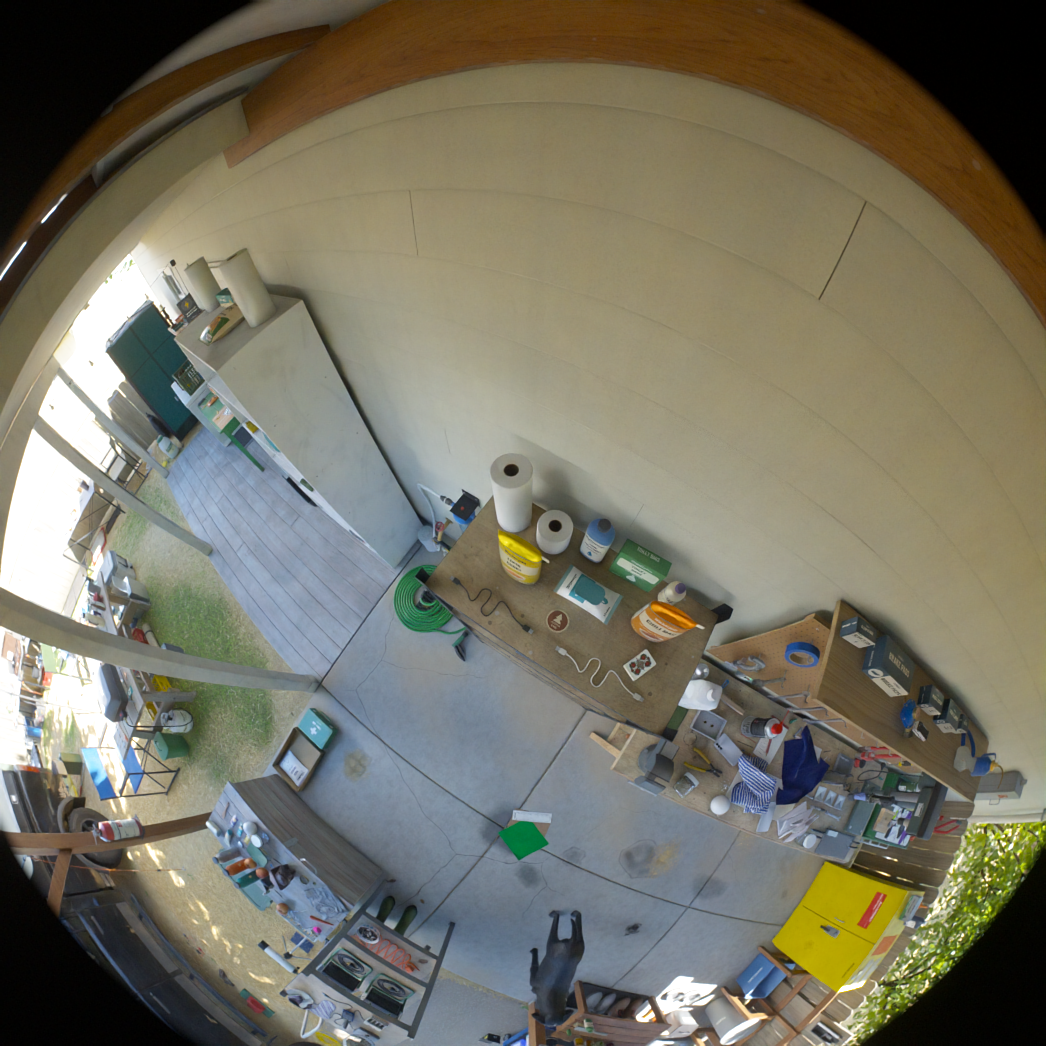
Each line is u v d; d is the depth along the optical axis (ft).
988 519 0.791
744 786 3.939
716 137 0.626
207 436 10.748
